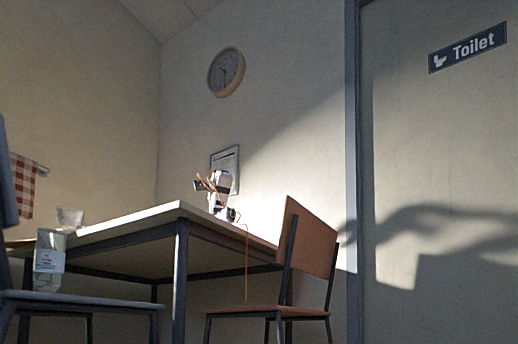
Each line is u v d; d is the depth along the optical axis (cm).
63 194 160.5
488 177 117.1
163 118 212.7
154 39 214.9
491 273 114.0
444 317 120.7
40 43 155.2
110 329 179.5
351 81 142.7
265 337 134.4
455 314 118.8
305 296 145.2
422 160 129.7
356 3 147.7
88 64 175.0
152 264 146.7
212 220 89.4
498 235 113.9
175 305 83.0
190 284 184.9
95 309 71.1
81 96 170.7
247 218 167.0
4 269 57.6
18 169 137.9
